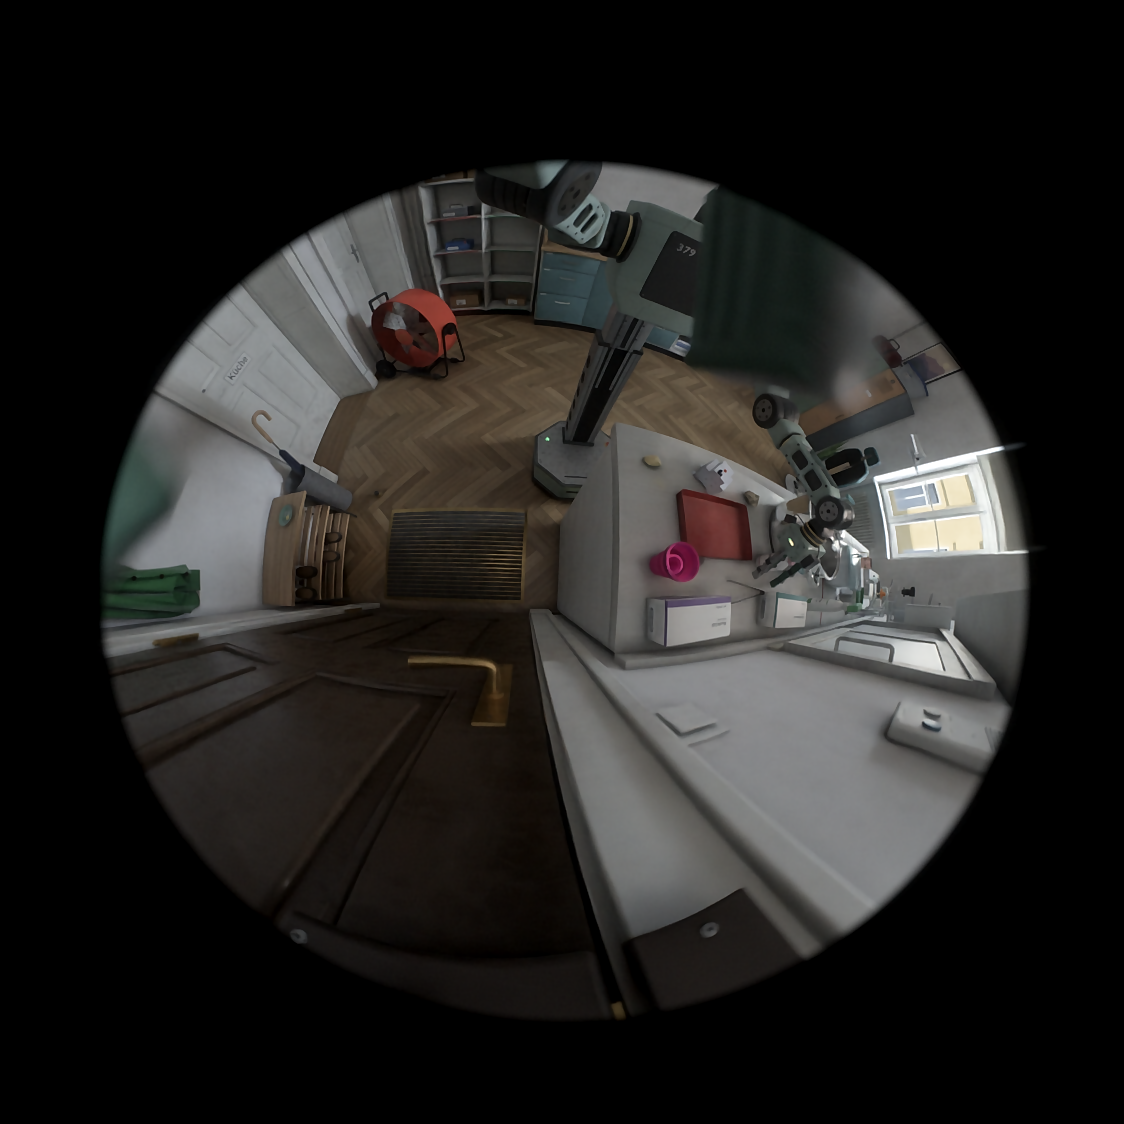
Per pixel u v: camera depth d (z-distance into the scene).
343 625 0.610
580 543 0.823
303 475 0.669
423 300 0.451
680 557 0.444
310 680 0.230
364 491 1.106
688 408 1.524
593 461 1.109
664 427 1.474
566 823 0.109
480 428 1.232
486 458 1.253
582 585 0.778
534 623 0.867
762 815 0.062
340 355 0.556
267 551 0.585
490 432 1.246
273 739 0.087
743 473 0.547
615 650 0.480
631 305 0.214
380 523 1.146
